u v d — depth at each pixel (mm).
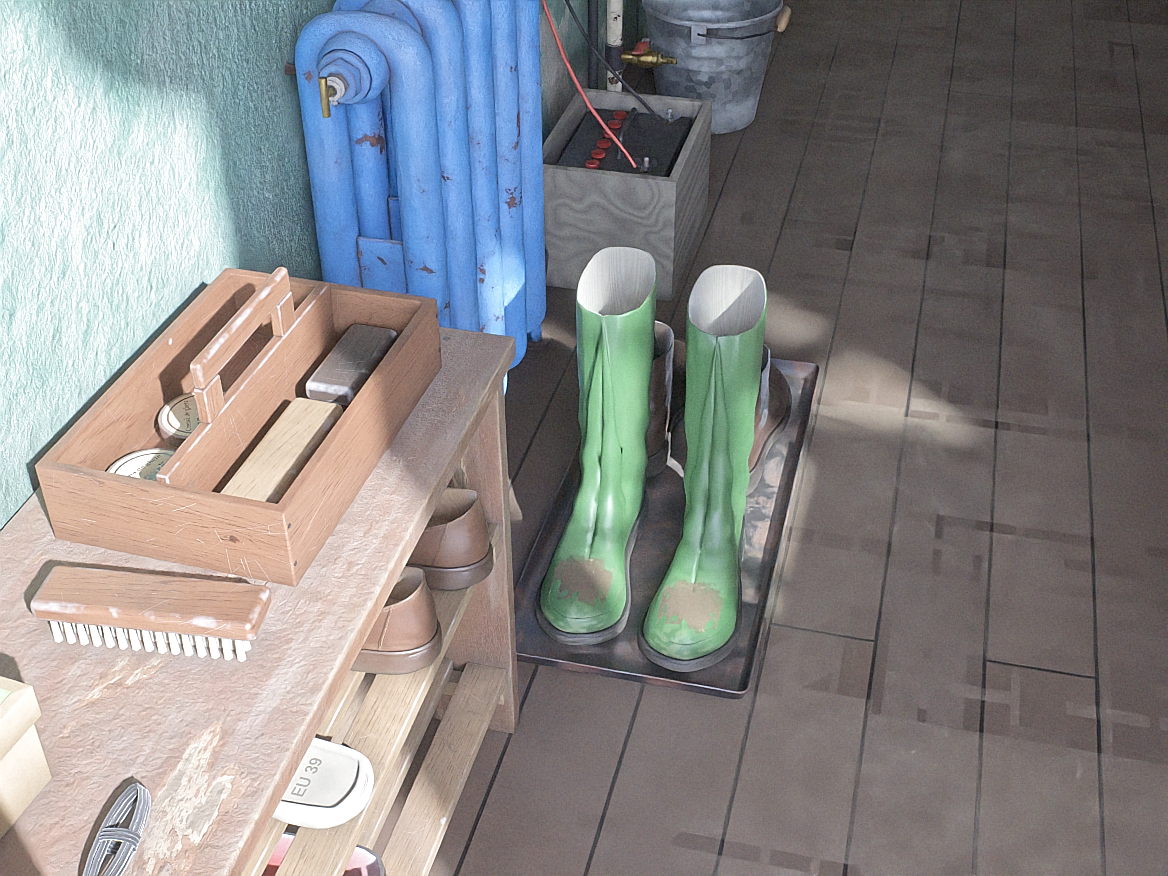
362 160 1578
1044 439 2040
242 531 1046
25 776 896
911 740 1600
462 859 1478
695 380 1644
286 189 1549
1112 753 1583
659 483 1962
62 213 1152
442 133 1534
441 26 1466
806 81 3044
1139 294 2351
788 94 2991
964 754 1583
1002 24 3296
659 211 2254
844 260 2444
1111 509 1916
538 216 1900
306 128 1467
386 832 1505
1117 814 1516
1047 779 1555
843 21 3315
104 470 1146
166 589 1008
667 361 1888
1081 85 3020
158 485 1049
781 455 2010
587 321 1645
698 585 1708
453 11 1473
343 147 1481
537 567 1826
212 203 1393
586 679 1677
